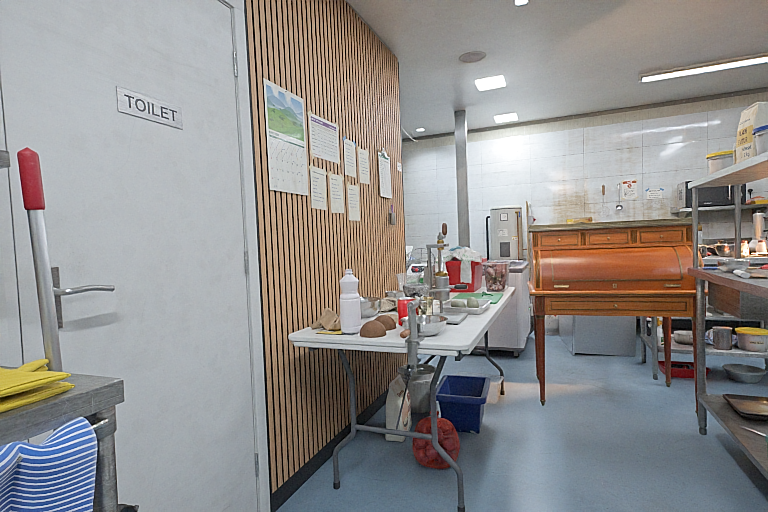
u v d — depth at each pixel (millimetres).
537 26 2956
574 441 2326
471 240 5718
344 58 2505
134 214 1247
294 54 2035
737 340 3174
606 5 2734
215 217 1538
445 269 2942
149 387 1281
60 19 1080
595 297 2676
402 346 1583
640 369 3501
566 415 2661
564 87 4192
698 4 2785
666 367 3077
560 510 1753
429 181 5890
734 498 1803
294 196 1996
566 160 5239
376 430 1869
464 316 1959
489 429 2505
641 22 2978
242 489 1640
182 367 1392
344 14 2519
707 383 3136
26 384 607
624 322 3877
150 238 1293
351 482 2010
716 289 2171
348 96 2542
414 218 5998
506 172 5506
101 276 1155
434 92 4165
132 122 1249
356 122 2636
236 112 1652
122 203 1214
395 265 3210
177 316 1377
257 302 1715
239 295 1643
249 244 1683
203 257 1482
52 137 1054
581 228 2820
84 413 660
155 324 1303
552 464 2102
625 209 5034
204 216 1490
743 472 1990
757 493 1833
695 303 2525
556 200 5304
